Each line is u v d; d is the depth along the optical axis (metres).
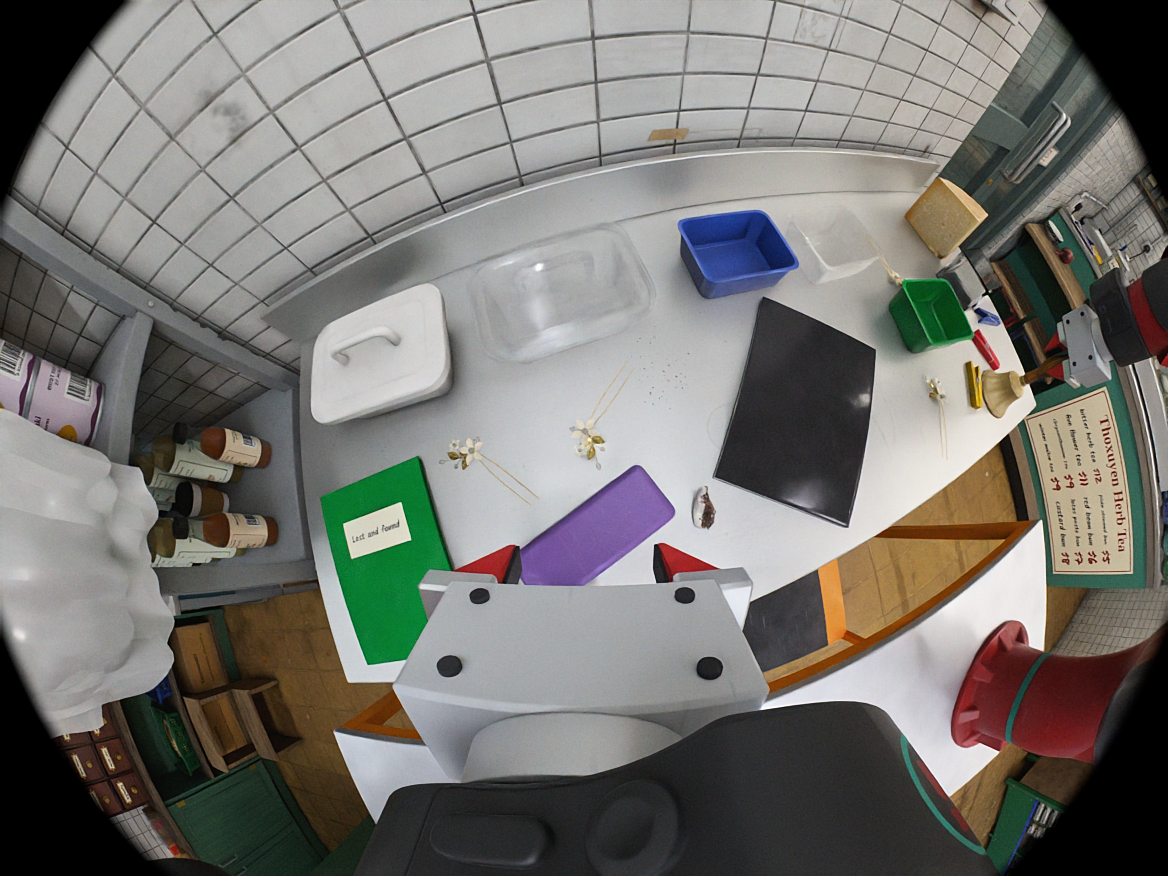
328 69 0.155
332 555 0.335
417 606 0.315
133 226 0.142
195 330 0.296
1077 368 0.147
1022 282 0.808
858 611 0.984
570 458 0.358
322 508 0.349
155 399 0.367
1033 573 0.232
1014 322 0.883
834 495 0.314
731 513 0.331
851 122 0.317
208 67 0.084
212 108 0.118
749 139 0.355
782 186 0.413
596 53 0.225
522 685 0.063
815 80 0.256
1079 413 0.529
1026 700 0.115
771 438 0.336
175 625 0.916
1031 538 0.247
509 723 0.055
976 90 0.185
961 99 0.216
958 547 0.972
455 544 0.344
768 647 0.790
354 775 0.255
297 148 0.208
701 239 0.399
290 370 0.516
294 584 1.170
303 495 0.472
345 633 0.323
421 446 0.374
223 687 0.848
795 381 0.348
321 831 0.764
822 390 0.343
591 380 0.377
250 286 0.321
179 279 0.239
